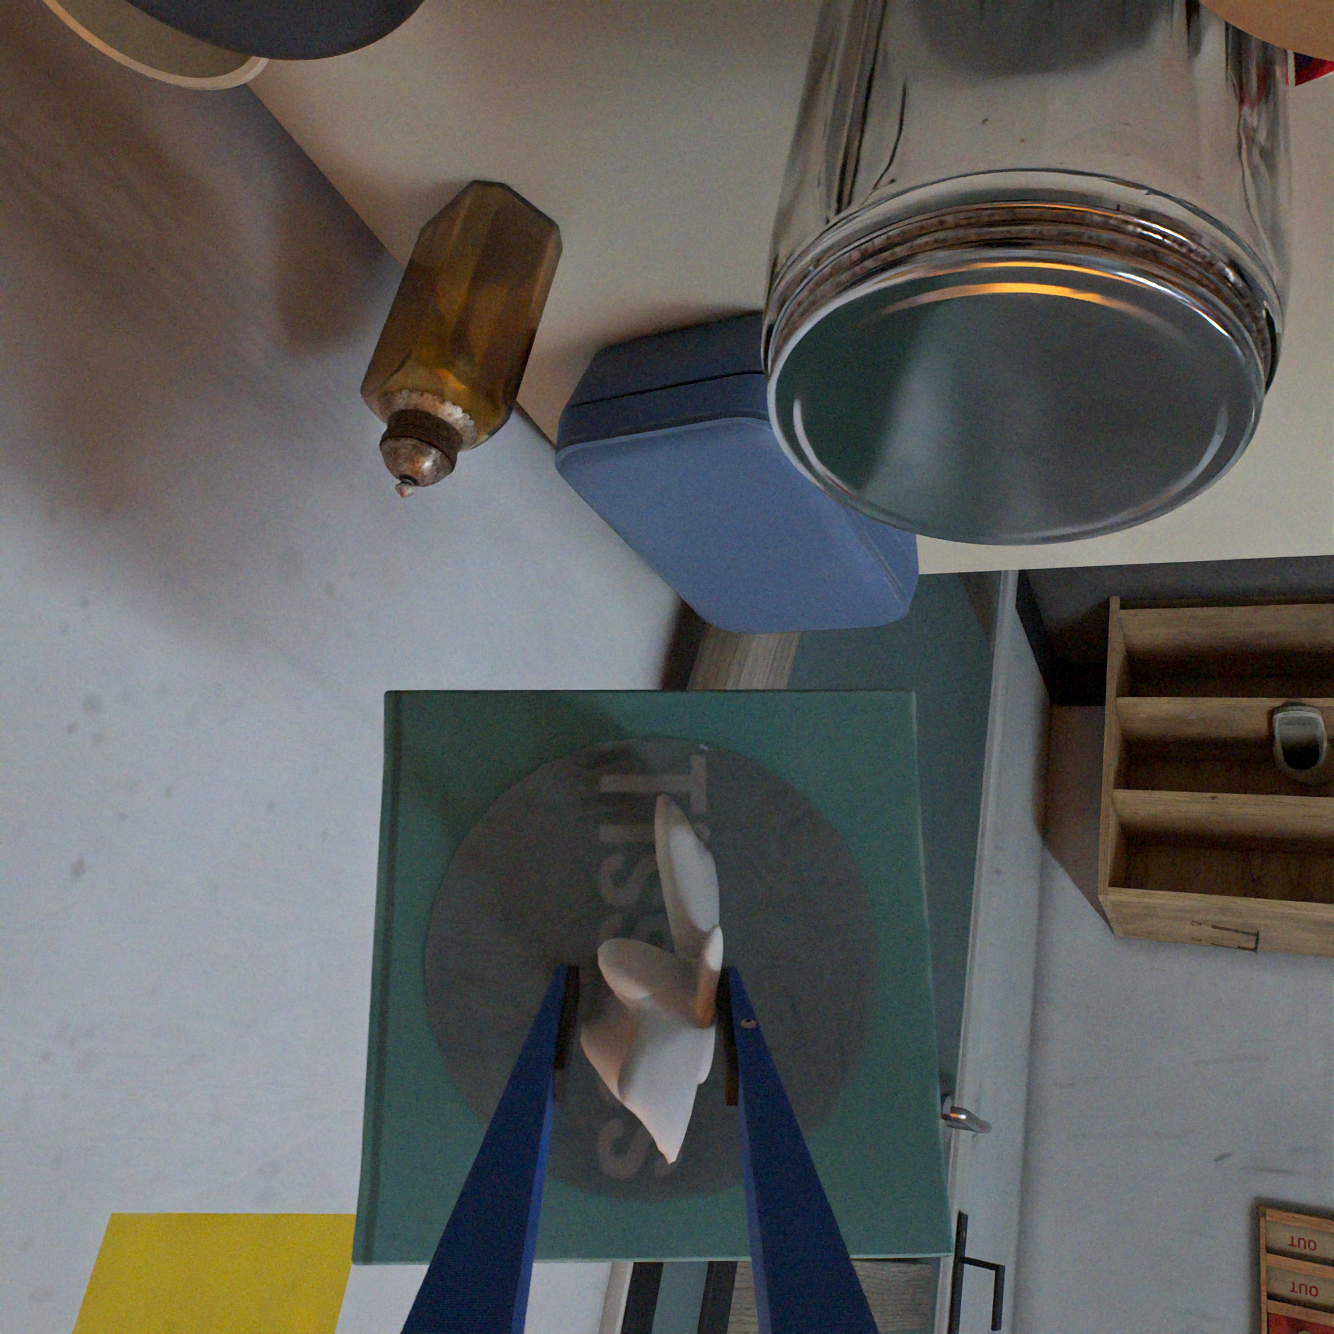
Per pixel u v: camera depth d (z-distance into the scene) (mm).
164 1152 454
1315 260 457
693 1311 870
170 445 462
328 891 536
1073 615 2229
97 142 435
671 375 546
